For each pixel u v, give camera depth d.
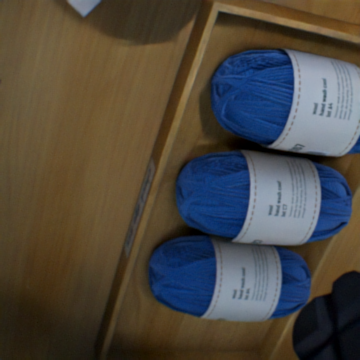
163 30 0.515
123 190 0.581
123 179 0.575
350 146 0.532
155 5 0.502
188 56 0.518
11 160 0.529
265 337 0.737
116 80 0.524
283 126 0.508
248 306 0.591
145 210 0.563
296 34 0.550
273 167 0.554
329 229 0.587
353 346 0.097
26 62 0.491
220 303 0.578
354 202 0.677
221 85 0.503
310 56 0.523
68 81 0.511
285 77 0.497
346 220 0.588
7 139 0.519
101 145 0.550
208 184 0.529
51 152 0.538
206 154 0.560
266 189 0.541
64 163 0.548
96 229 0.594
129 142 0.558
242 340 0.732
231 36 0.532
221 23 0.523
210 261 0.579
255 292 0.590
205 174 0.537
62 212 0.572
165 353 0.699
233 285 0.580
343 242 0.703
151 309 0.663
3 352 0.638
